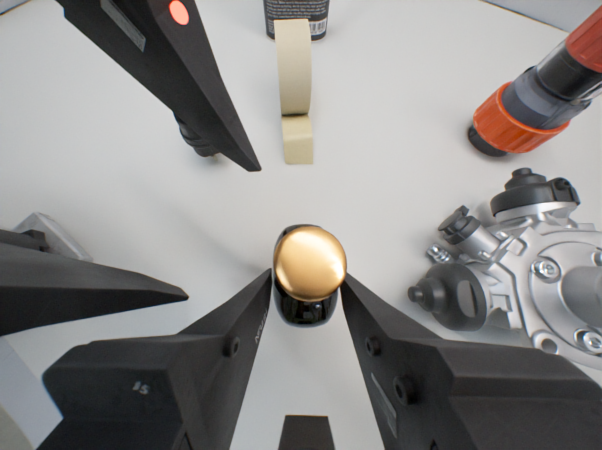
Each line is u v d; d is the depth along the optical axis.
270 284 0.117
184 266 0.222
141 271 0.220
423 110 0.298
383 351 0.069
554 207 0.170
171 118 0.289
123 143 0.275
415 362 0.052
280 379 0.189
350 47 0.342
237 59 0.331
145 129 0.283
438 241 0.233
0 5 0.362
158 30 0.057
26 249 0.066
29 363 0.191
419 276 0.220
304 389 0.186
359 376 0.190
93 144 0.274
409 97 0.306
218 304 0.209
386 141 0.279
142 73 0.078
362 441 0.175
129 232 0.234
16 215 0.240
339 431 0.177
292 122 0.257
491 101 0.240
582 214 0.246
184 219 0.240
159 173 0.260
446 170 0.265
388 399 0.067
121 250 0.227
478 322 0.155
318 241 0.089
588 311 0.137
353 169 0.264
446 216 0.243
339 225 0.239
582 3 0.334
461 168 0.266
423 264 0.224
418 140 0.280
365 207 0.246
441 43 0.348
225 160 0.267
